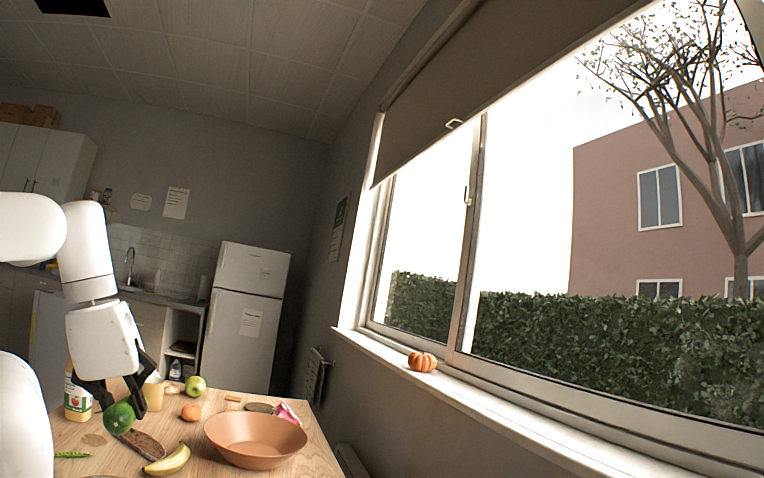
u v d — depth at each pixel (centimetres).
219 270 244.5
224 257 241.0
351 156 232.6
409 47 156.6
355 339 143.3
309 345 240.7
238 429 84.8
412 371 91.9
